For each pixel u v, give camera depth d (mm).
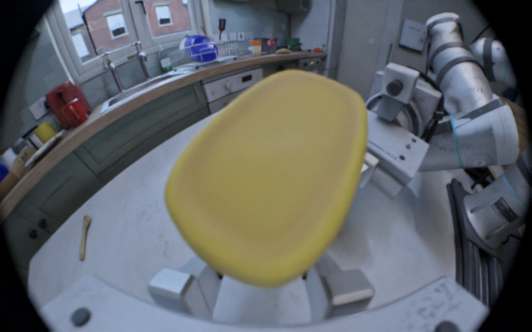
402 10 834
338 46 1596
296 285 185
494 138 61
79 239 207
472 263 95
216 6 776
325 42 1407
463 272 105
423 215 228
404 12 835
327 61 1564
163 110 515
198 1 721
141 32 588
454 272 123
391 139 119
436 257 159
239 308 163
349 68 1864
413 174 89
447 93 139
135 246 222
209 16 803
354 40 1526
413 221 224
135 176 367
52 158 196
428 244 182
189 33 862
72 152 266
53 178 221
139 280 177
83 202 338
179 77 479
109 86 559
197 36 580
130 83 660
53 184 223
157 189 329
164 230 253
